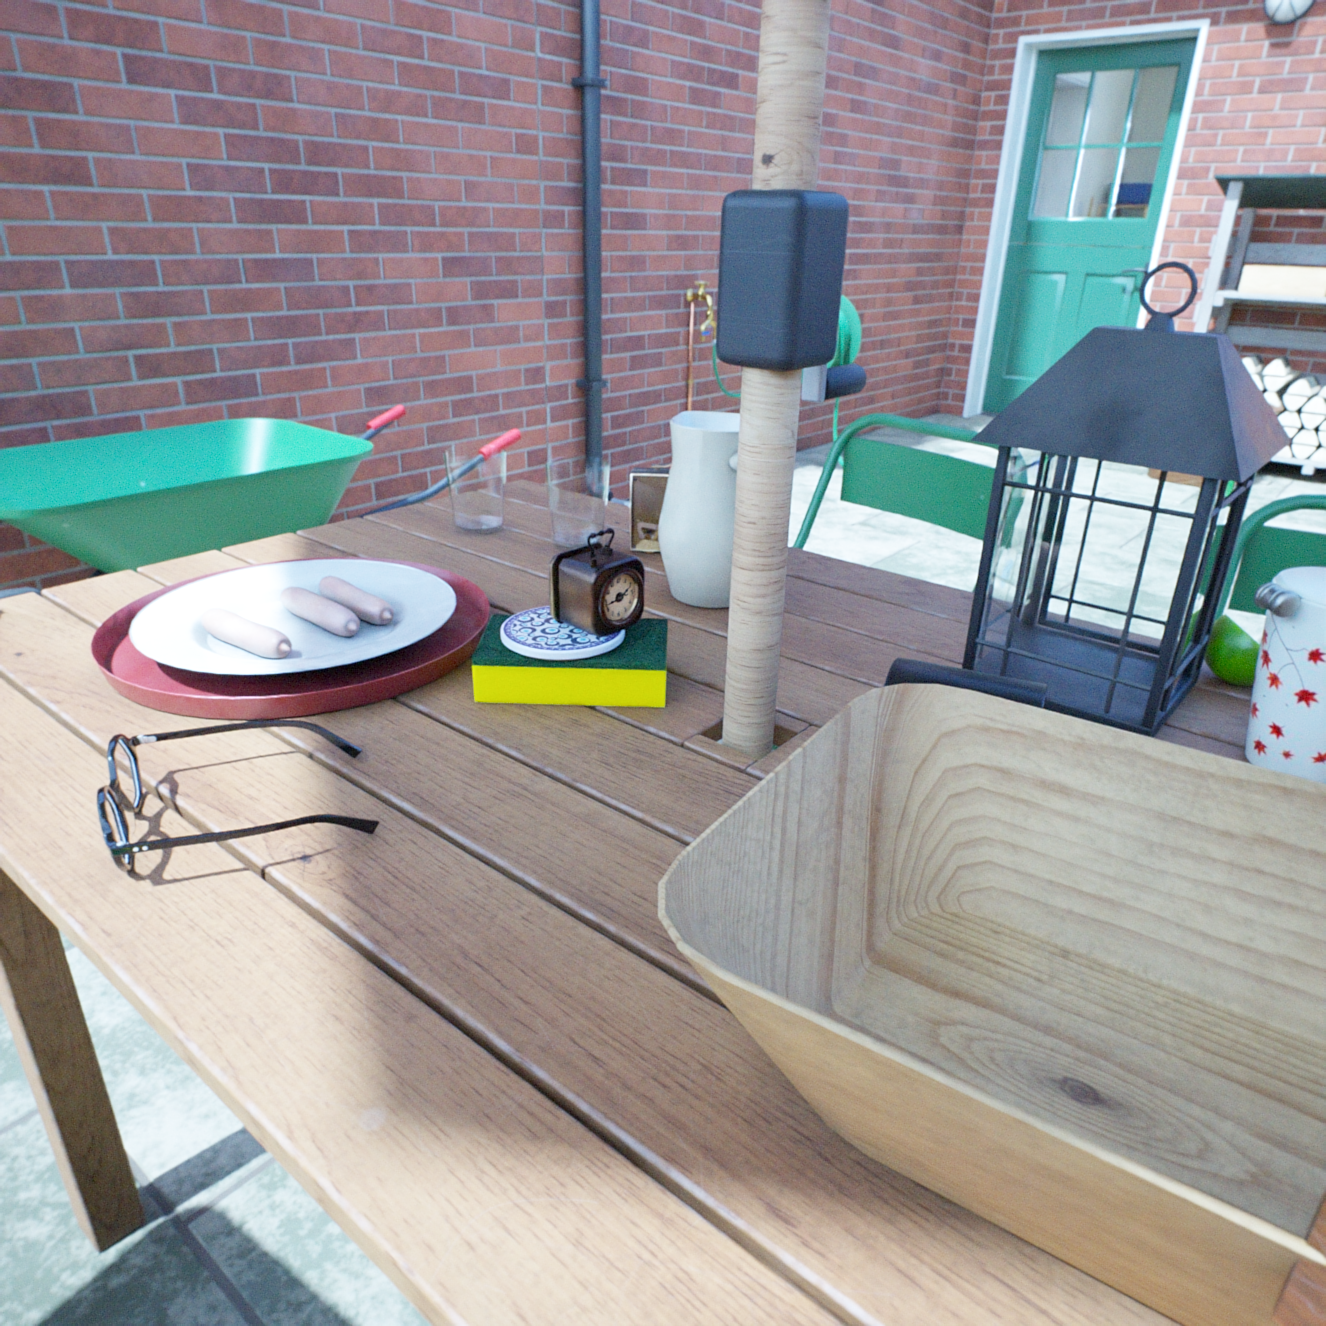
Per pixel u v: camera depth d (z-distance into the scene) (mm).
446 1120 407
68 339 2360
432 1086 423
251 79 2513
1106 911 501
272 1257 1102
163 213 2442
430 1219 367
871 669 834
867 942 498
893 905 523
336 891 543
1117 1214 296
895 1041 445
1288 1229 365
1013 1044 445
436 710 746
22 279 2253
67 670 795
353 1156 391
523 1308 338
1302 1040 451
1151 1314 341
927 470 1646
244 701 711
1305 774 669
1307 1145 399
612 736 715
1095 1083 425
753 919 426
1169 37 5032
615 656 753
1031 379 6044
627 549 1124
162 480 2459
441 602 884
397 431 3158
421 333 3123
